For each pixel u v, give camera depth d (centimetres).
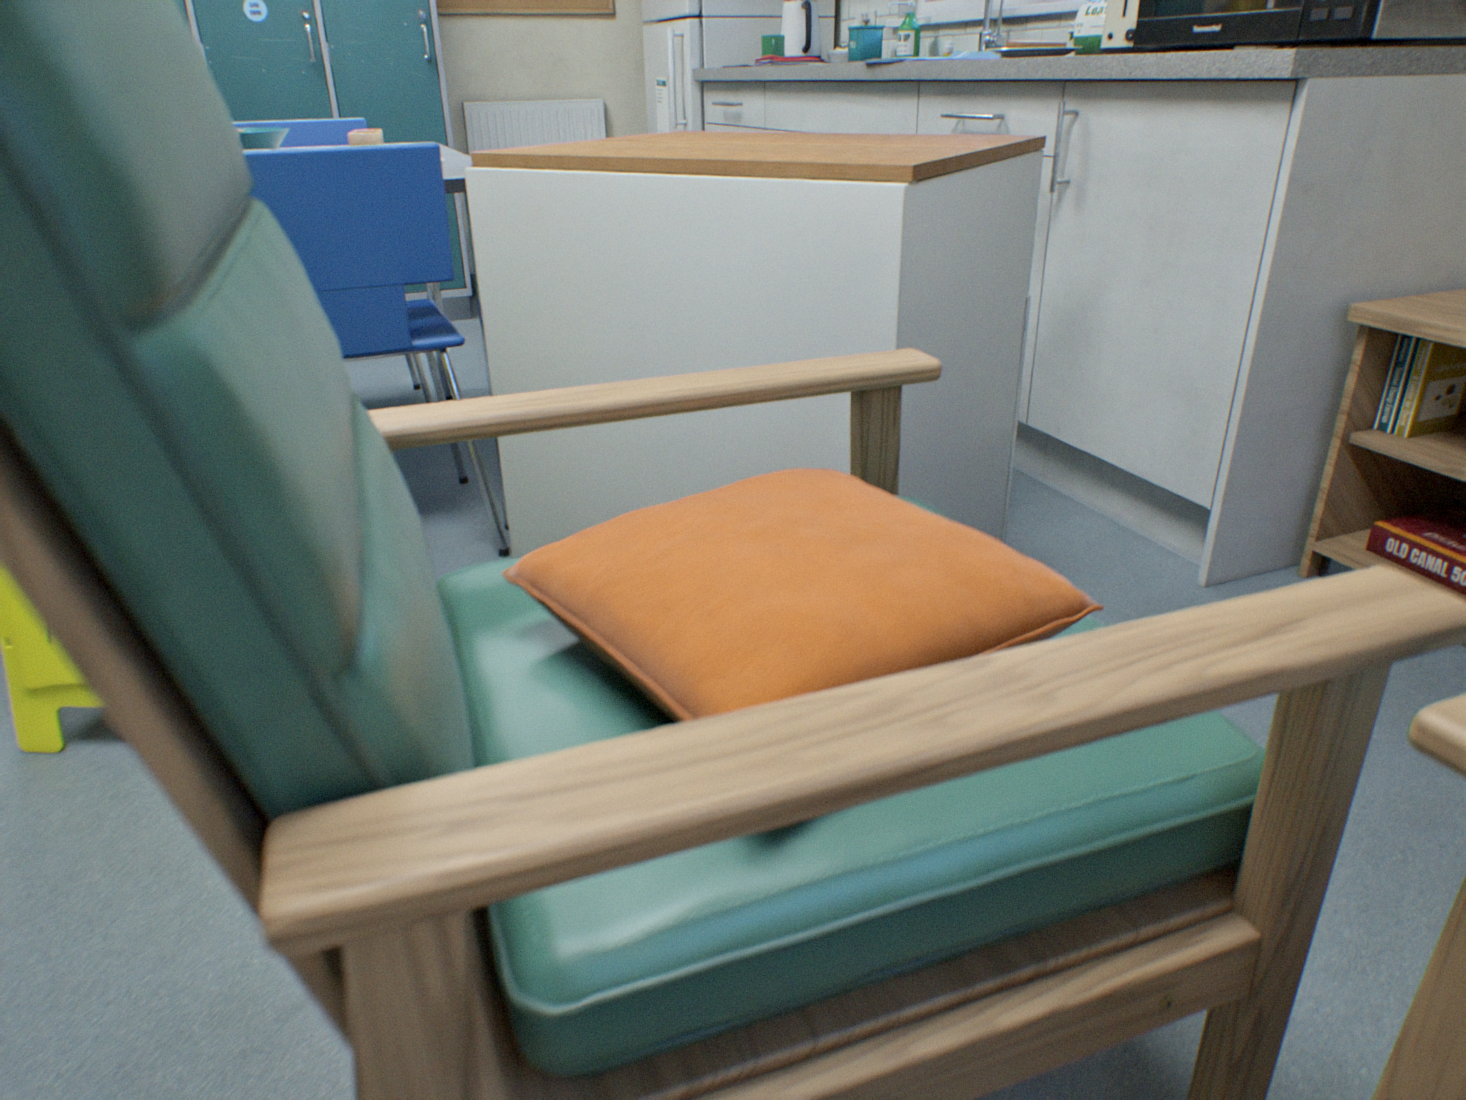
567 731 72.2
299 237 167.1
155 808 136.0
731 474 156.2
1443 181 169.8
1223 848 69.4
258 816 47.7
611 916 57.5
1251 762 69.9
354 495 55.4
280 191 162.4
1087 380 207.1
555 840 42.3
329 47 351.7
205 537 39.4
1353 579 62.1
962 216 145.0
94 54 37.0
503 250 163.4
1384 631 56.6
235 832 44.6
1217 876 72.5
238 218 65.1
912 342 138.3
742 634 65.0
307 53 349.9
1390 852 124.1
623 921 57.3
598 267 154.6
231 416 39.5
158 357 37.0
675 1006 56.8
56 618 38.3
